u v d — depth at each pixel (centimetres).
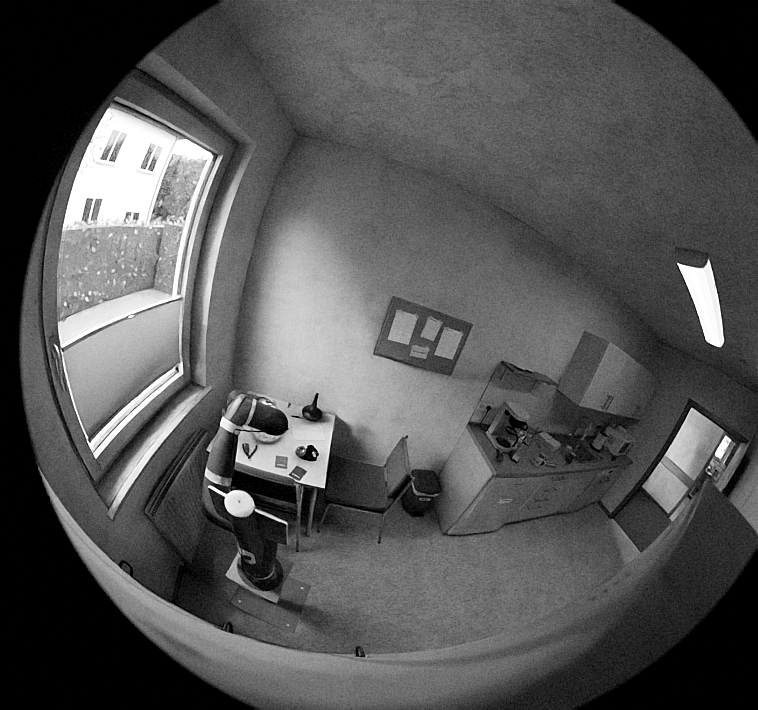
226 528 48.7
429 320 164.4
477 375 187.7
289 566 66.2
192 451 84.2
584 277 177.6
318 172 119.5
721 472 204.2
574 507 215.4
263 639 40.4
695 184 26.5
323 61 39.4
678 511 221.7
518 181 100.5
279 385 160.8
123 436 42.6
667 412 202.2
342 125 90.8
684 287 84.5
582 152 54.8
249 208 101.7
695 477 191.5
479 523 170.4
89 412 24.0
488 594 117.3
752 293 28.4
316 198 125.5
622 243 98.7
